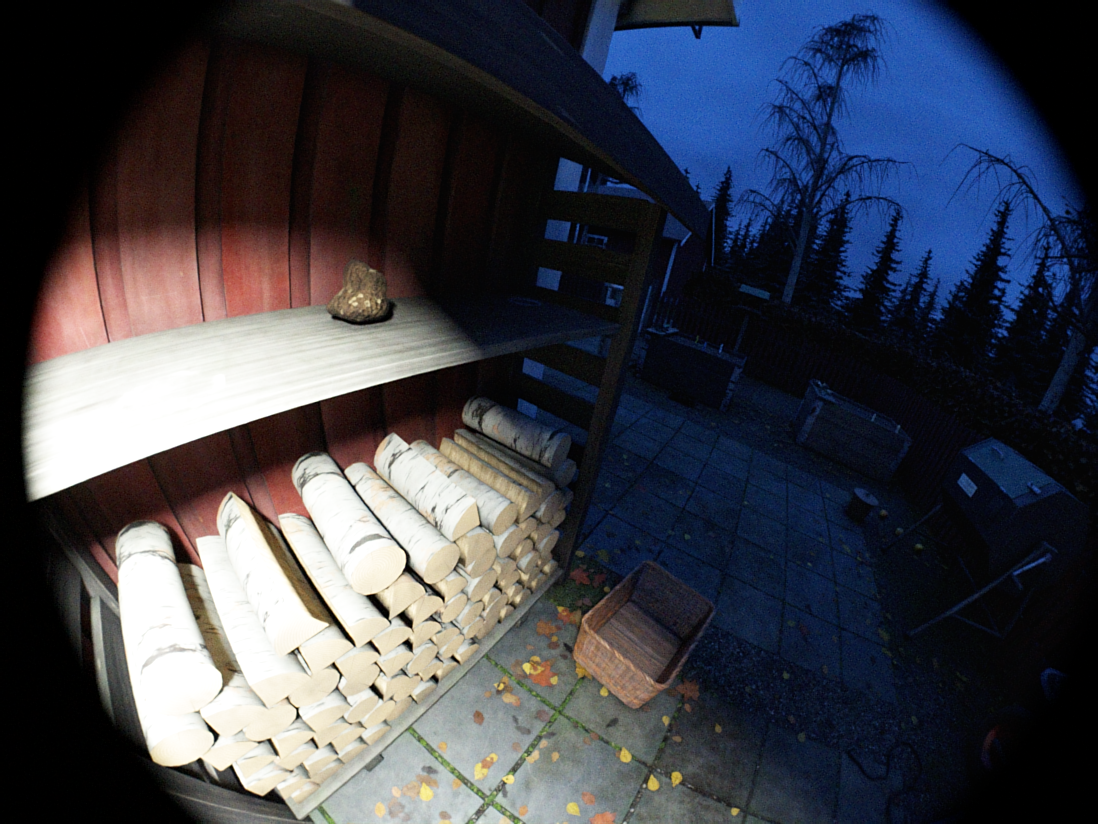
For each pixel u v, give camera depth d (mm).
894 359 4702
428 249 735
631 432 2786
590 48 757
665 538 1740
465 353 459
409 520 640
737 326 5649
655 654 1117
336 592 476
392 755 635
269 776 308
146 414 166
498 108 474
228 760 239
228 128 275
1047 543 730
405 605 557
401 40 121
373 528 489
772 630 1267
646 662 1084
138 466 325
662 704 945
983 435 2248
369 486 695
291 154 384
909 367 4682
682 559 1616
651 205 743
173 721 175
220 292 398
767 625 1291
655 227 757
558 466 926
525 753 742
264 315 442
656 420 3110
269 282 460
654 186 443
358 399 737
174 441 176
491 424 930
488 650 943
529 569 1034
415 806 530
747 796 646
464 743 729
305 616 358
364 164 507
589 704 920
